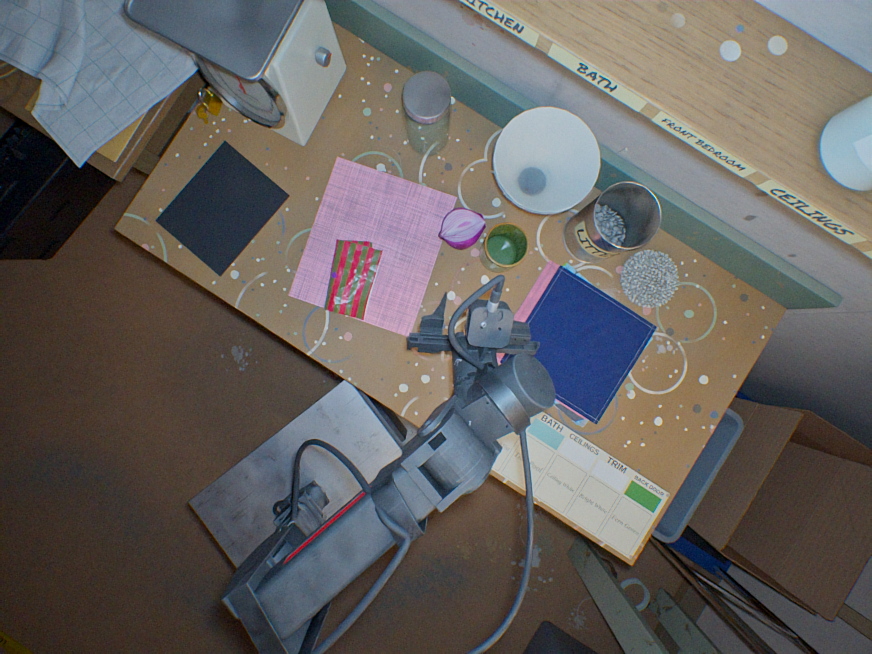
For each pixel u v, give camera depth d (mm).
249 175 720
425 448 363
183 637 1491
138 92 744
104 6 753
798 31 344
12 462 1513
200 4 509
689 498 1037
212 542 1504
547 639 1402
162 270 1540
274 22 508
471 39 597
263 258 718
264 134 726
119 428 1518
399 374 711
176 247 719
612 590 1203
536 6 345
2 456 1514
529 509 417
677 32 344
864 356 749
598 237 594
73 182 1310
